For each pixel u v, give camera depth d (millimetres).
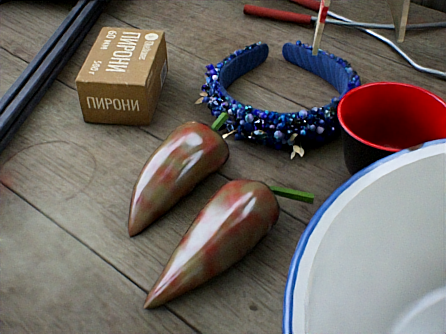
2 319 402
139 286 422
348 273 359
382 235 381
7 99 546
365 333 367
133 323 397
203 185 491
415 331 388
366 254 372
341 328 344
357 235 367
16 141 535
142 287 420
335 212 348
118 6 715
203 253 401
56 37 624
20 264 435
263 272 426
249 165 508
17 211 473
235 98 579
